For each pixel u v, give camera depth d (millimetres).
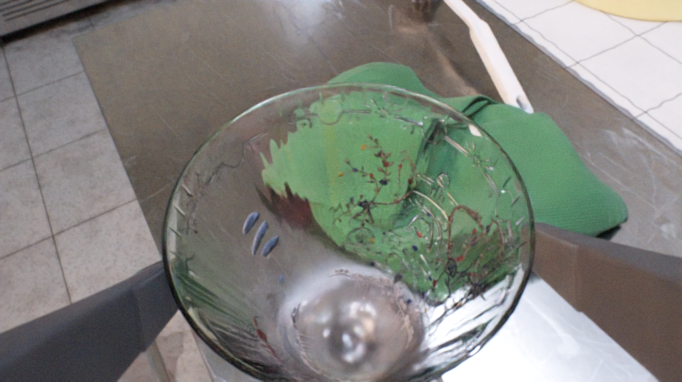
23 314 1162
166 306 117
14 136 1503
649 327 76
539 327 270
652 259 80
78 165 1423
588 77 381
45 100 1590
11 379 66
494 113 312
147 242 1261
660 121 351
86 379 83
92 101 1576
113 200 1344
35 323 81
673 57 389
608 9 421
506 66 363
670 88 370
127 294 101
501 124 303
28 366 70
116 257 1240
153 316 109
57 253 1255
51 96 1600
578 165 291
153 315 109
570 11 429
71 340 80
